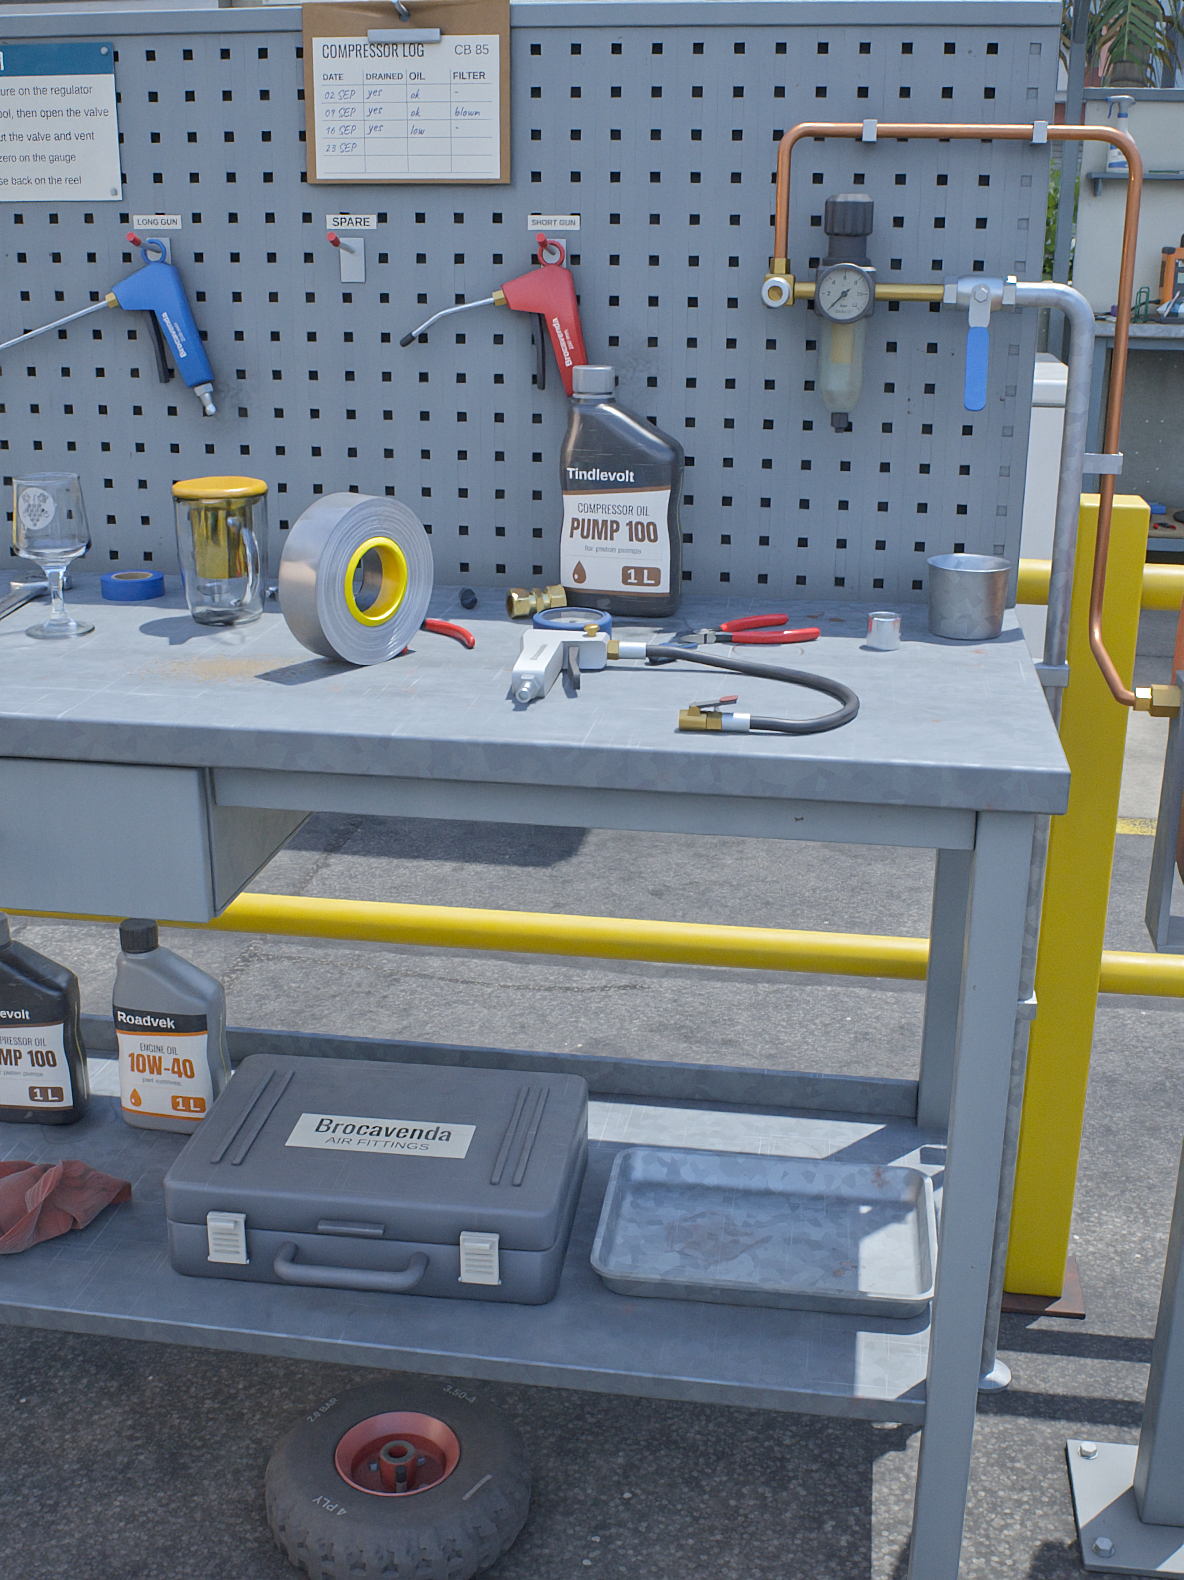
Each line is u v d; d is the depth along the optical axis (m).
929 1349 1.406
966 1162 1.318
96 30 1.631
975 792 1.204
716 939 1.958
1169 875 1.446
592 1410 1.837
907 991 2.837
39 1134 1.796
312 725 1.279
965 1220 1.334
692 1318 1.506
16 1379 1.873
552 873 3.331
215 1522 1.670
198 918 1.346
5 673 1.417
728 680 1.408
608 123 1.590
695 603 1.682
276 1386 1.870
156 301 1.684
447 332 1.675
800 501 1.693
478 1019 2.730
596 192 1.612
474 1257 1.497
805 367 1.633
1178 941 1.470
